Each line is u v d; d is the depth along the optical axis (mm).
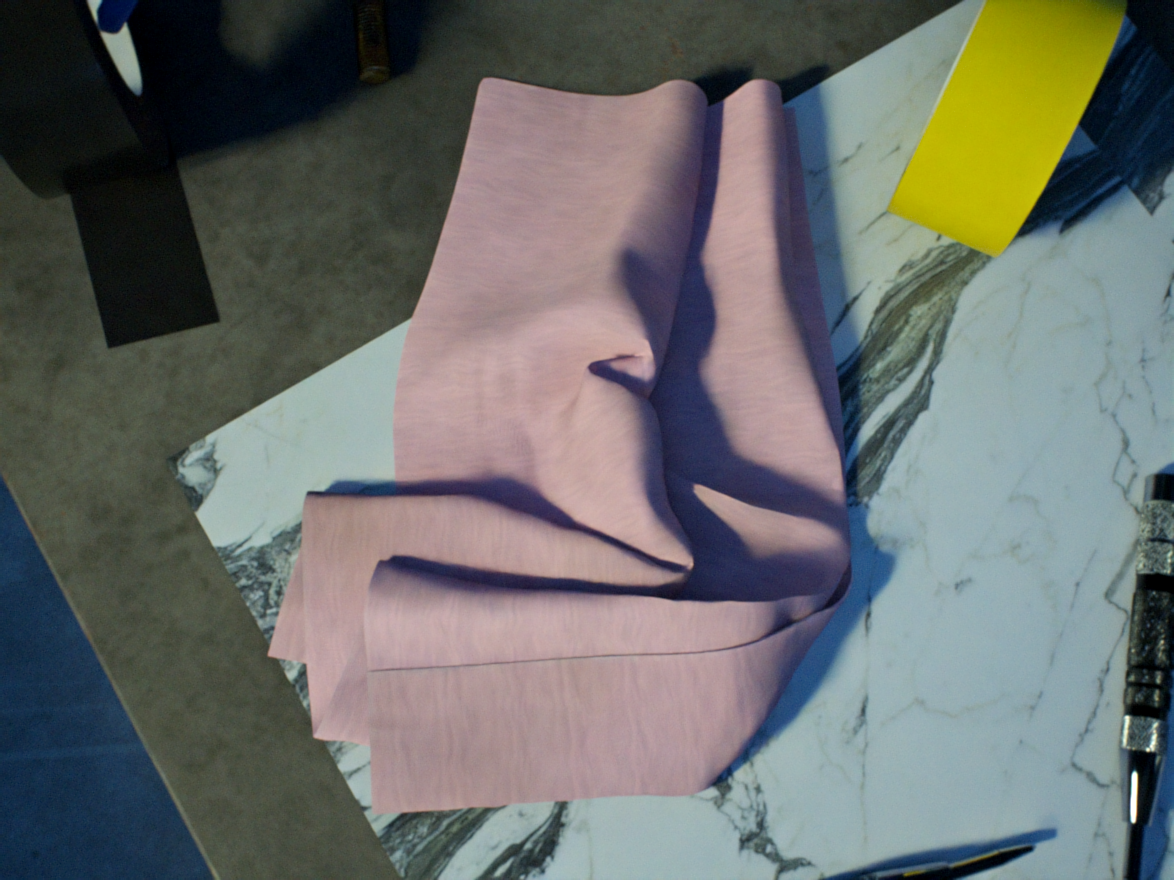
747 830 389
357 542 400
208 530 412
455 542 398
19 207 441
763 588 401
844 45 456
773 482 411
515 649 383
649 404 393
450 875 386
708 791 392
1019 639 403
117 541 413
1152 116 447
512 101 449
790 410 409
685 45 456
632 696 379
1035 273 433
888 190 440
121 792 1220
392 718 387
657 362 398
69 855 1206
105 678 1246
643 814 390
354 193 442
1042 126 364
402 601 384
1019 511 413
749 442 412
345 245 438
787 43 457
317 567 400
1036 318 429
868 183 441
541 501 408
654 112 433
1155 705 385
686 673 374
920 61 453
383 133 448
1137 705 387
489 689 386
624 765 381
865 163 443
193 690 401
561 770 382
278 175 444
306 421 420
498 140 446
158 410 424
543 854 387
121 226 439
